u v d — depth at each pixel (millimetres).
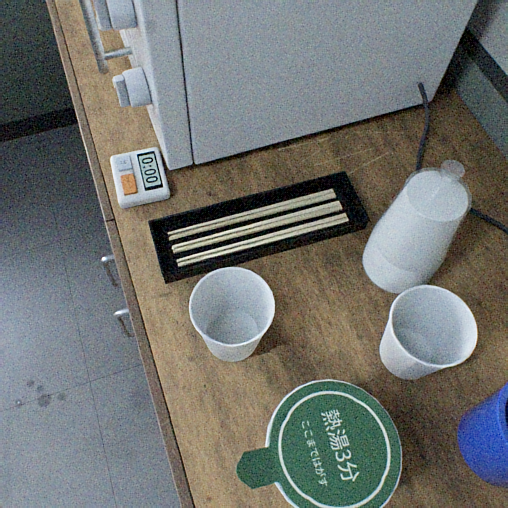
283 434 373
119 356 1383
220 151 603
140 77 536
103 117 663
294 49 510
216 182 616
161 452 1269
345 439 373
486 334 529
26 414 1307
